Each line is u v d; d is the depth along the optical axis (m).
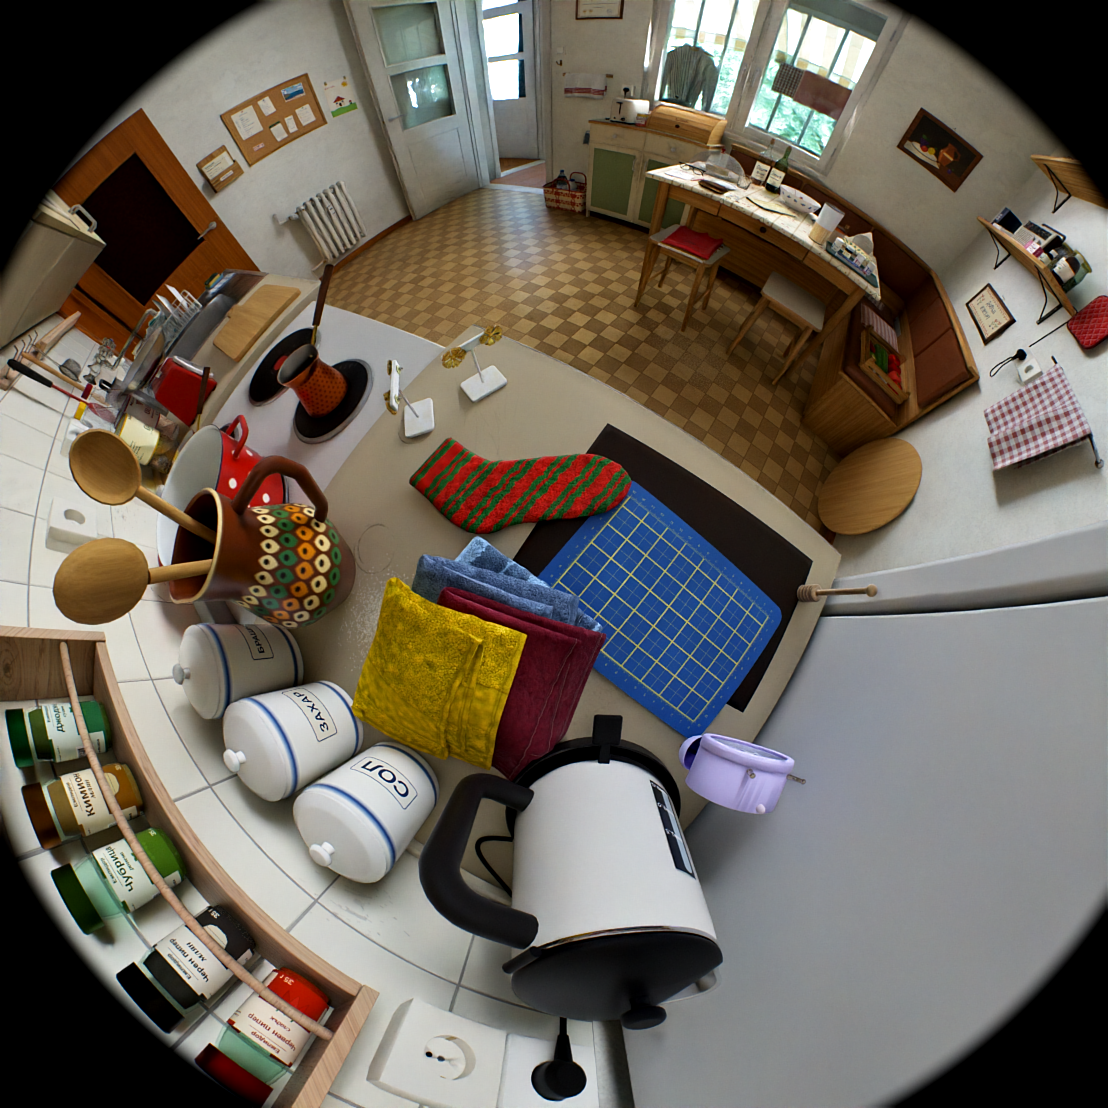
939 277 0.639
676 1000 0.066
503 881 0.251
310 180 0.730
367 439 0.346
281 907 0.085
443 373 0.363
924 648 0.162
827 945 0.062
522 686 0.267
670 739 0.297
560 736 0.289
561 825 0.178
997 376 0.365
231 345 0.375
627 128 0.807
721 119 0.591
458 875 0.111
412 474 0.338
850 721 0.200
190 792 0.102
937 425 0.690
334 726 0.239
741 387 1.359
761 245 1.190
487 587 0.282
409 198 1.410
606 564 0.323
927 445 0.735
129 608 0.062
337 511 0.329
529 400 0.357
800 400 1.368
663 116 0.669
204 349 0.401
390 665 0.262
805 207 0.691
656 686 0.304
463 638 0.249
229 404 0.384
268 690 0.231
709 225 1.255
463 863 0.262
